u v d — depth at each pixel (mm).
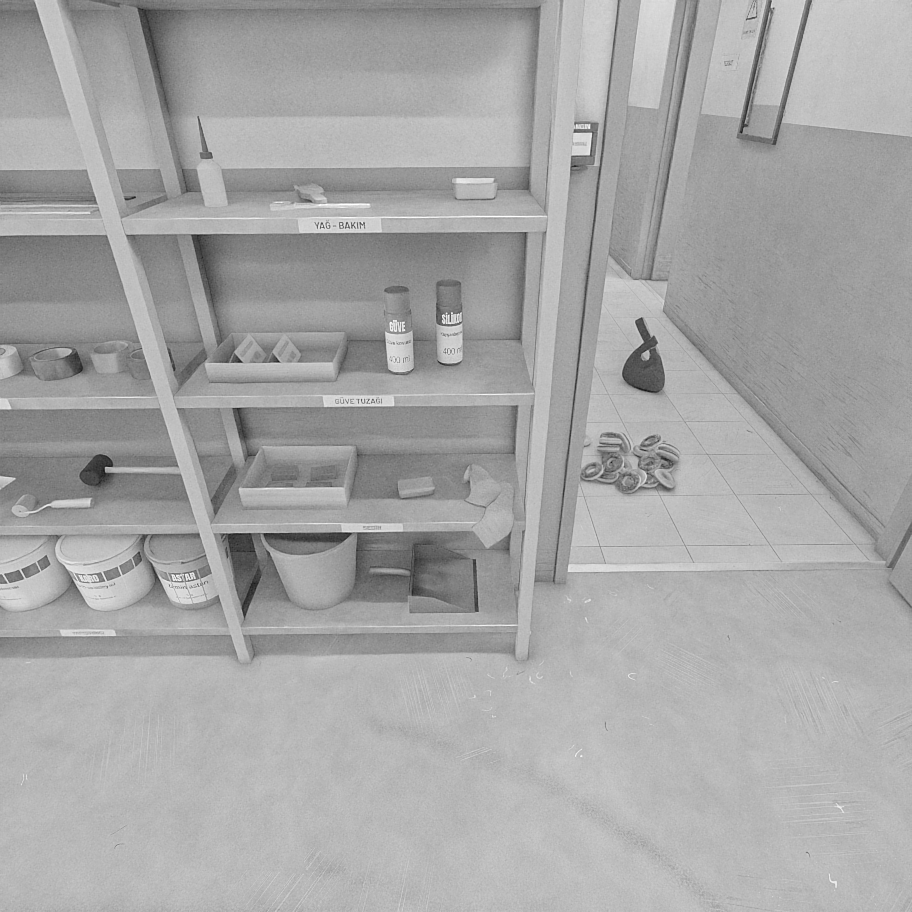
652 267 5336
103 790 1494
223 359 1470
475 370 1444
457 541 2007
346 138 1357
